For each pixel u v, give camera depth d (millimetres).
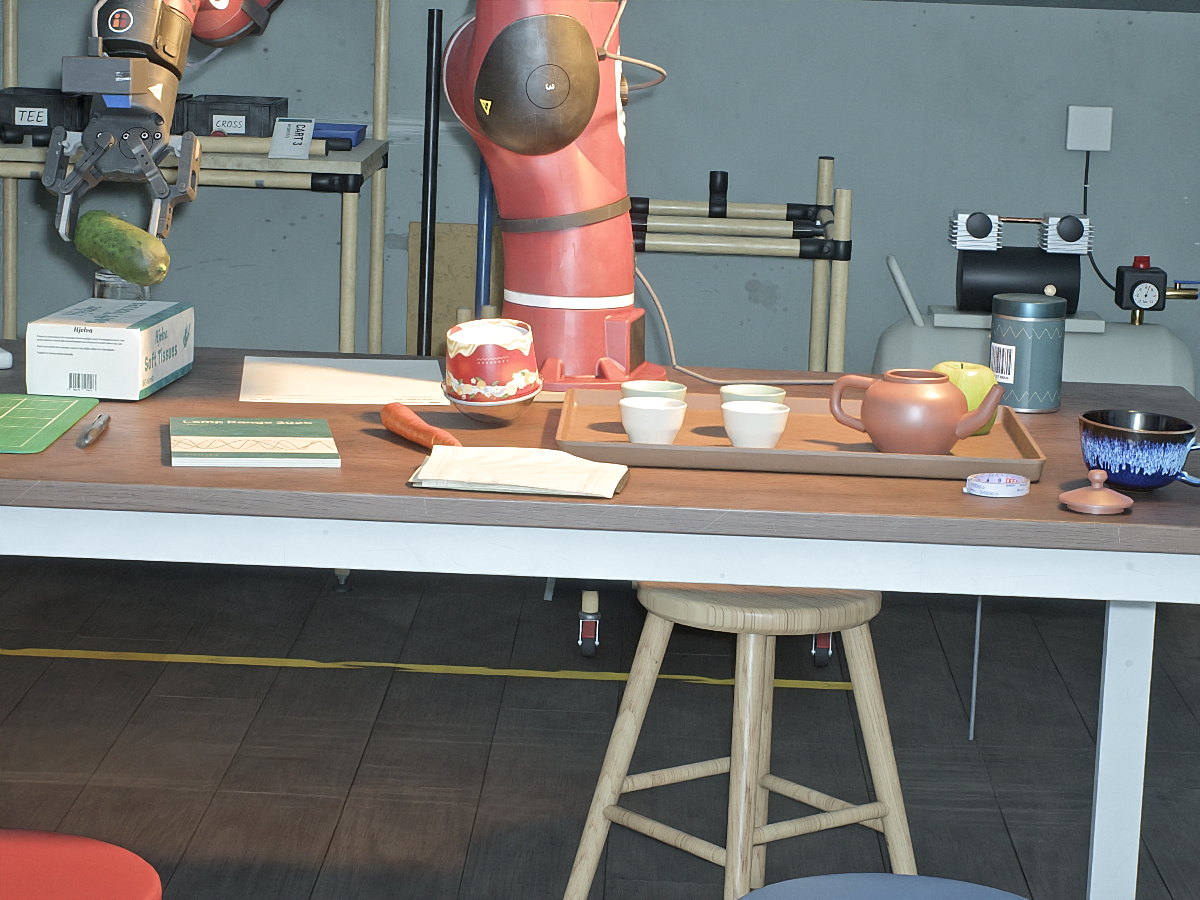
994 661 5129
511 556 2604
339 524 2603
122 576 5521
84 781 4244
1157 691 4968
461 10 5842
